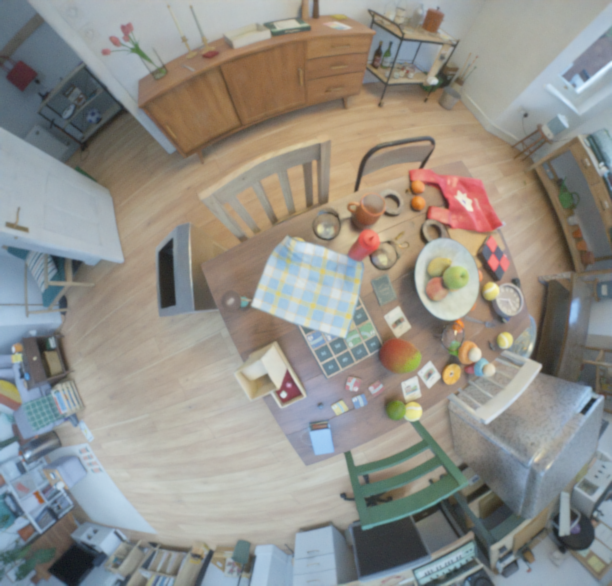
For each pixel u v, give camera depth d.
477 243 0.642
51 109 0.759
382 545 0.628
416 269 0.584
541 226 1.399
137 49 0.396
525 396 0.820
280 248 0.617
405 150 0.634
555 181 1.189
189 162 1.429
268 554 1.148
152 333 1.377
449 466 0.506
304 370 0.634
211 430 1.347
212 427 1.348
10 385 0.704
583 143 0.603
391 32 0.695
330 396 0.630
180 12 0.377
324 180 0.655
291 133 1.432
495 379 1.169
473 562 0.537
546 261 1.385
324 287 0.627
